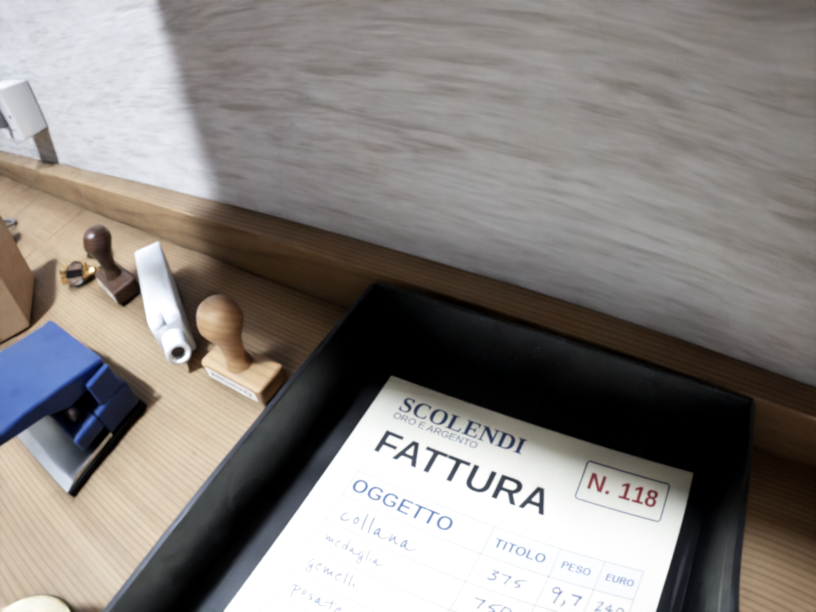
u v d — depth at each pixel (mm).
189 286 436
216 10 297
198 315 295
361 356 334
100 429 295
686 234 240
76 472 277
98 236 387
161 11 320
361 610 219
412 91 275
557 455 278
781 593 198
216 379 344
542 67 226
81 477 279
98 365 295
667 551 220
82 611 215
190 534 215
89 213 577
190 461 300
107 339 391
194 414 329
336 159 341
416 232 348
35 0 394
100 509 268
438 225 334
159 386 349
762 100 170
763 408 240
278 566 239
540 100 239
